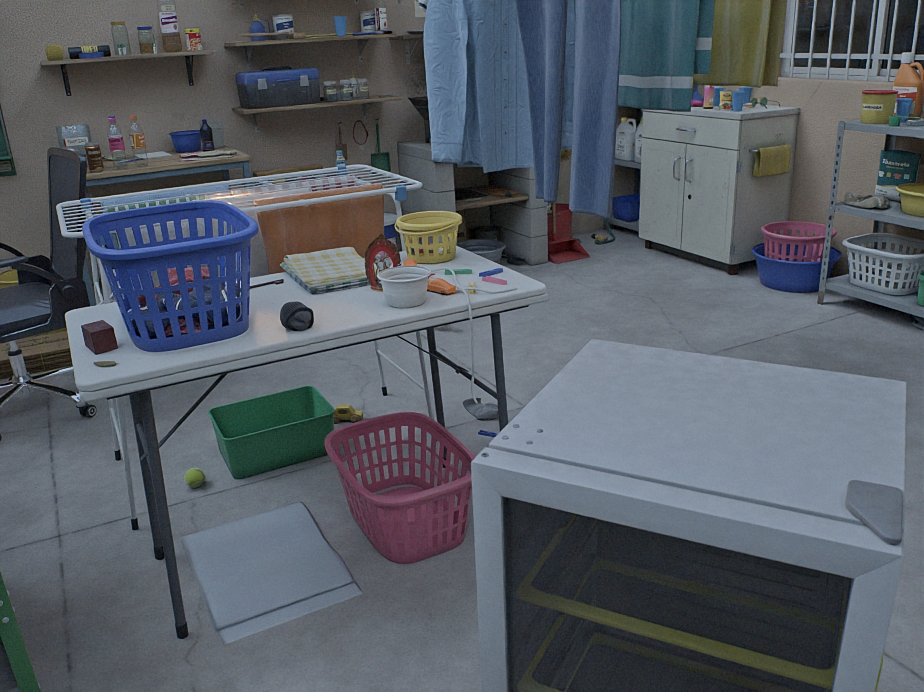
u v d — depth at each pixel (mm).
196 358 1667
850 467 926
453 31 2605
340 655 1866
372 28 4353
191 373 1661
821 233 4388
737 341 3581
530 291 1999
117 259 1571
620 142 5325
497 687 1105
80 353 1727
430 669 1812
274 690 1771
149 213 1998
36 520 2462
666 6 2438
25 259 2820
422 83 4715
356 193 2370
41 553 2296
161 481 1791
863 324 3705
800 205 4474
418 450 2779
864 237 3942
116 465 2772
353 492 2242
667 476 928
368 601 2043
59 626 1996
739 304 4046
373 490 2527
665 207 4818
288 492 2558
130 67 3969
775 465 939
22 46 3723
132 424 3072
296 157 4506
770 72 2589
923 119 3471
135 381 1611
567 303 4183
